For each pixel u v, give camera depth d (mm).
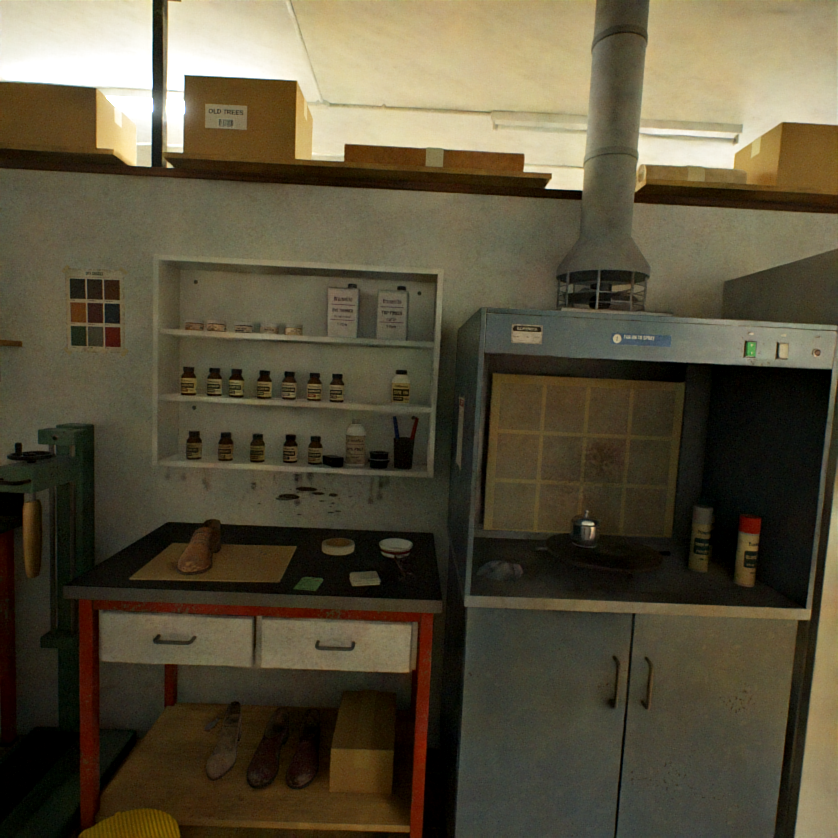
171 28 2095
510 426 1832
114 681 2043
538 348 1304
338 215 1910
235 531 1911
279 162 1795
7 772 1660
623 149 1632
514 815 1430
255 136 1804
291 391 1854
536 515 1859
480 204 1914
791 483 1442
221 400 1795
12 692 1989
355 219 1912
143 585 1415
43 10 2023
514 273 1937
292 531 1943
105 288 1917
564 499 1856
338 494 1995
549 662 1395
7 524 1897
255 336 1779
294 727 1902
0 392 1944
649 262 1941
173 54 2271
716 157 3028
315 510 1999
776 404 1516
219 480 1984
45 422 1956
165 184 1892
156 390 1784
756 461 1591
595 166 1667
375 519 2006
